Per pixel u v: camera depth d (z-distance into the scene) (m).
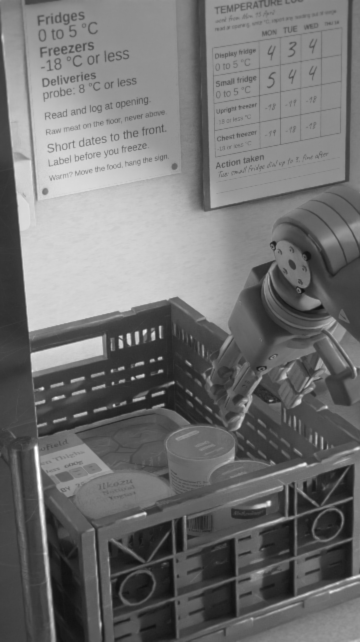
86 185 1.724
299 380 1.185
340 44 1.810
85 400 1.572
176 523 1.209
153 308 1.570
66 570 1.227
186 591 1.232
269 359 1.078
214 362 1.158
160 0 1.681
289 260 0.986
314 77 1.810
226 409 1.173
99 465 1.480
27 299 1.747
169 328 1.590
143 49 1.694
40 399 1.543
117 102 1.703
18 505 0.988
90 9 1.642
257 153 1.811
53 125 1.674
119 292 1.807
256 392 1.609
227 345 1.133
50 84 1.653
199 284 1.861
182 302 1.578
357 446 1.264
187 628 1.256
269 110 1.796
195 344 1.556
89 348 1.816
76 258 1.759
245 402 1.150
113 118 1.708
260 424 1.448
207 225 1.833
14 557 1.071
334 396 1.059
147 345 1.584
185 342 1.574
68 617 1.247
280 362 1.097
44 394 1.543
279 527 1.267
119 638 1.282
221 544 1.241
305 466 1.239
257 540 1.260
